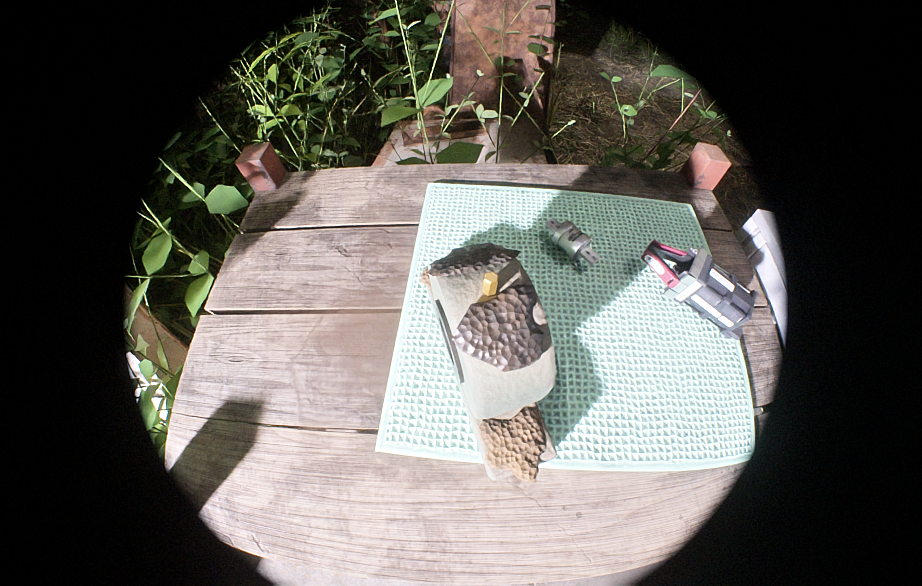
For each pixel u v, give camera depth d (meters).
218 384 0.254
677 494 0.201
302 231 0.338
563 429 0.226
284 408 0.243
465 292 0.151
